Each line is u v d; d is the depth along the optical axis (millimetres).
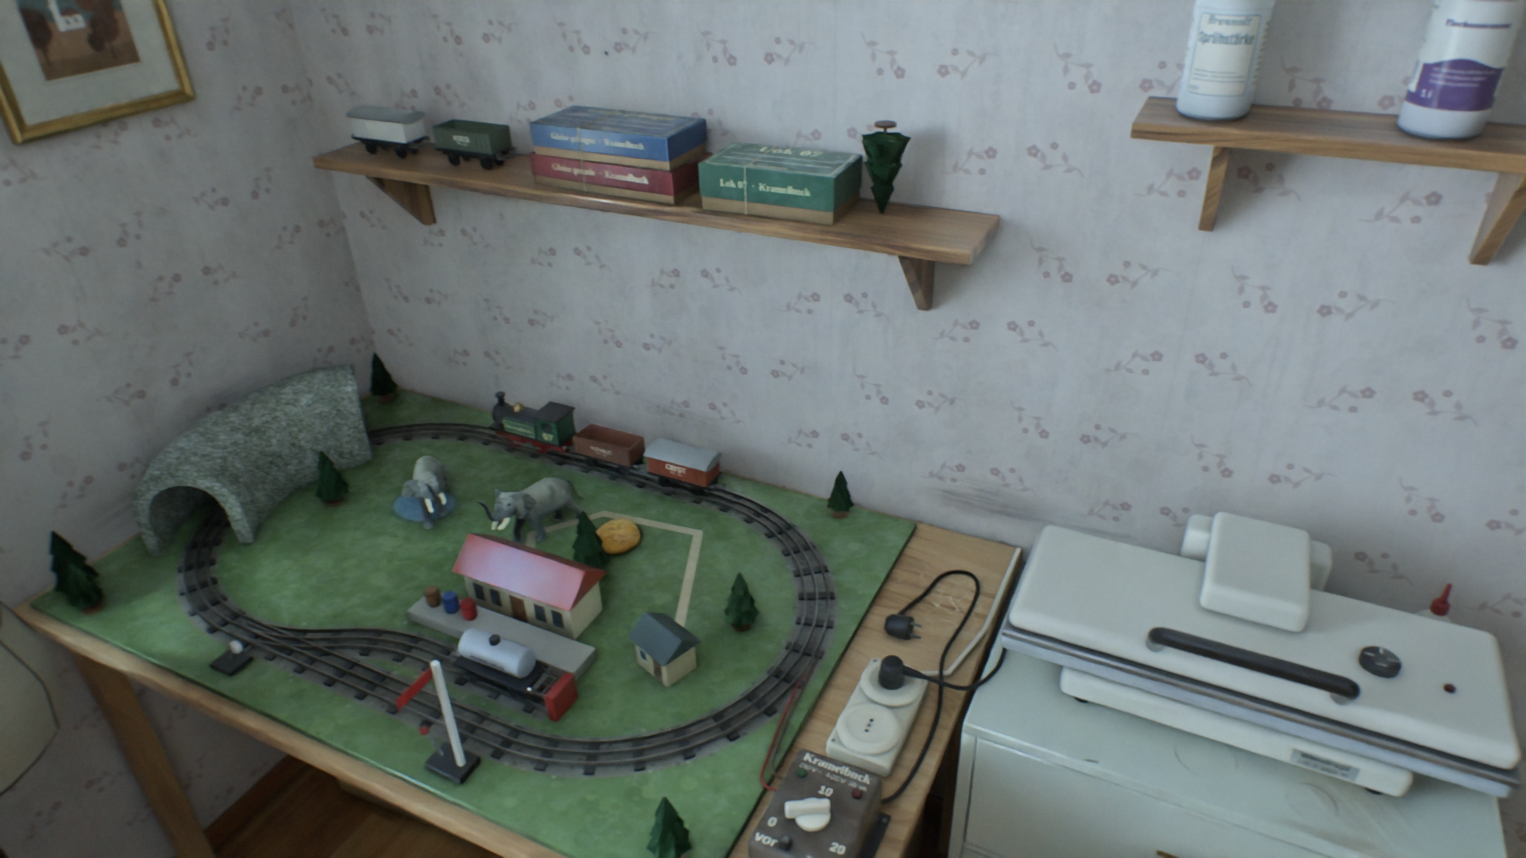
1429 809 1144
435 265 1969
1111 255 1361
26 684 1237
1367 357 1277
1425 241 1186
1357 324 1263
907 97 1383
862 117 1427
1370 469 1343
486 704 1356
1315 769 1175
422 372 2147
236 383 1879
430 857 2020
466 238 1896
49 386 1572
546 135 1521
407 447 1935
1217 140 1108
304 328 1995
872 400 1654
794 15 1400
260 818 2111
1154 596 1261
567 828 1184
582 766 1262
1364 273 1232
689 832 1175
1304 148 1074
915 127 1399
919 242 1318
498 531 1694
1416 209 1174
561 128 1502
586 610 1471
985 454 1606
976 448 1608
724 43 1467
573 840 1169
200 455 1628
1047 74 1287
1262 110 1166
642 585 1563
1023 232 1401
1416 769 1092
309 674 1414
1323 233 1231
